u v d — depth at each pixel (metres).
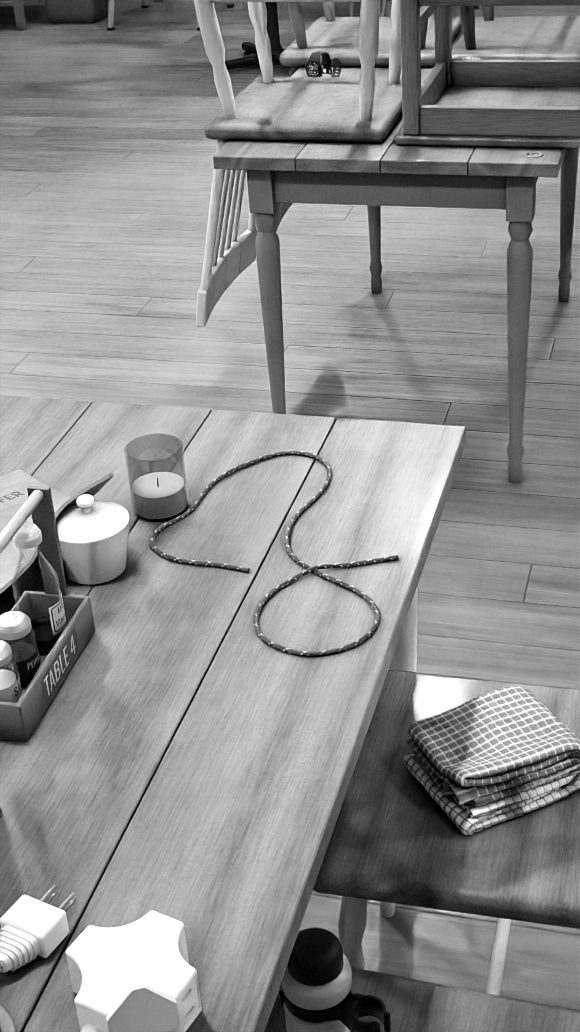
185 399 3.750
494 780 1.674
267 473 1.846
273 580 1.635
